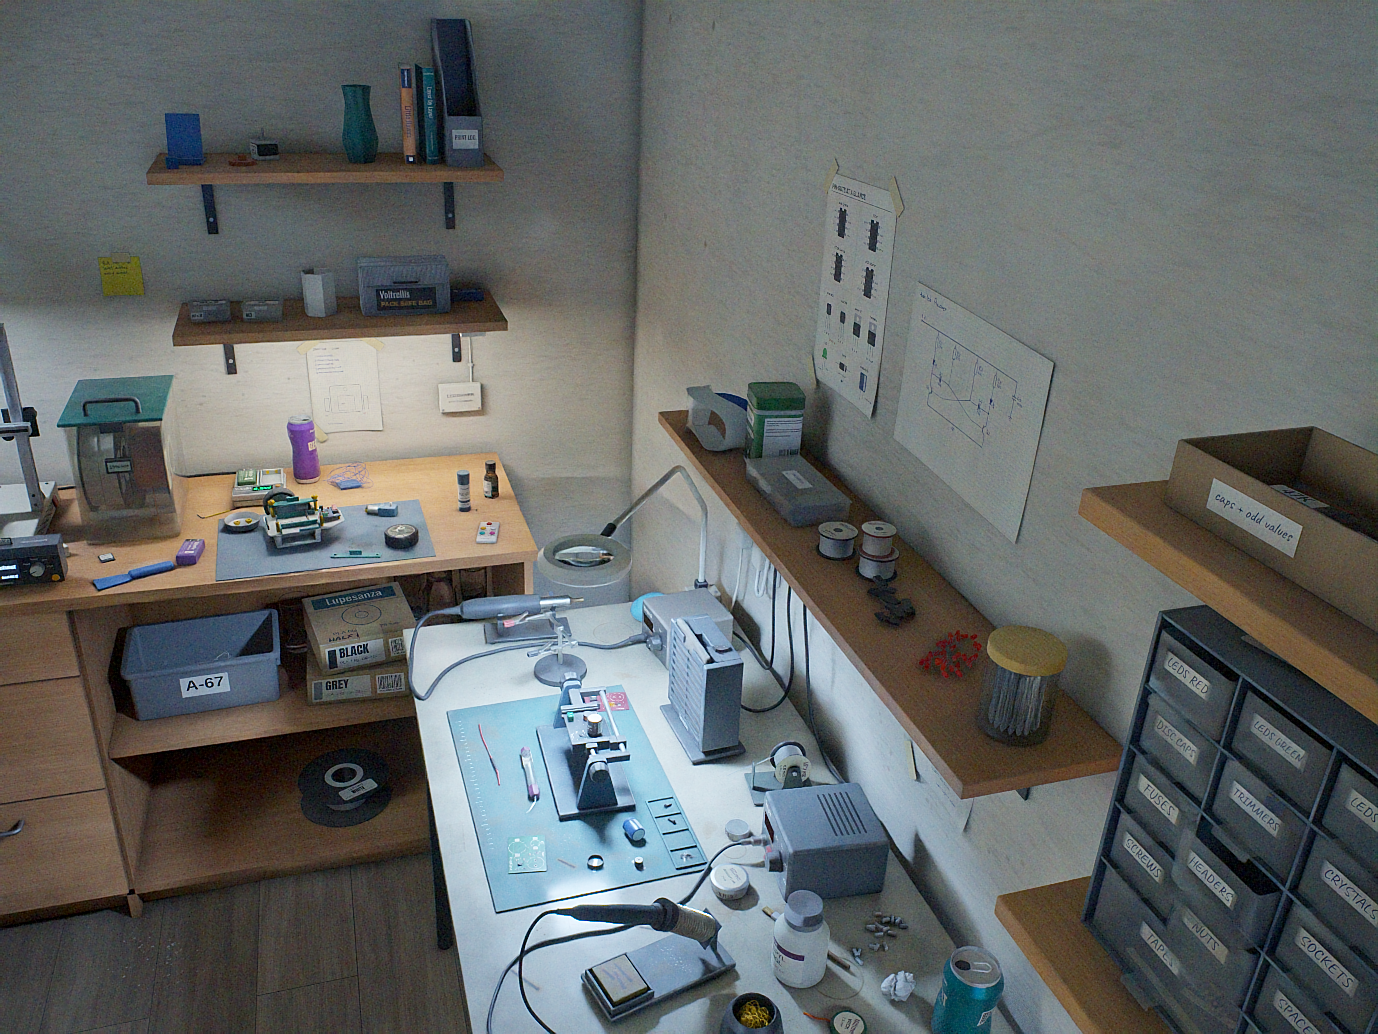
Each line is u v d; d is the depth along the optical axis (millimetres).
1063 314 1133
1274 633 614
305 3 2207
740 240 1971
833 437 1681
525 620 1917
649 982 1333
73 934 2323
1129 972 845
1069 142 1098
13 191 2193
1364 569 603
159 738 2256
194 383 2446
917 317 1405
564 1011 1305
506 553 2234
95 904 2378
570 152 2477
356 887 2472
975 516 1326
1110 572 1101
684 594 2019
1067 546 1162
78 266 2282
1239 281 912
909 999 1341
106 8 2113
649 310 2559
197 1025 2138
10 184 2187
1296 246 856
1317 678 590
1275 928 703
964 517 1349
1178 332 983
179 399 2451
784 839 1451
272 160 2212
